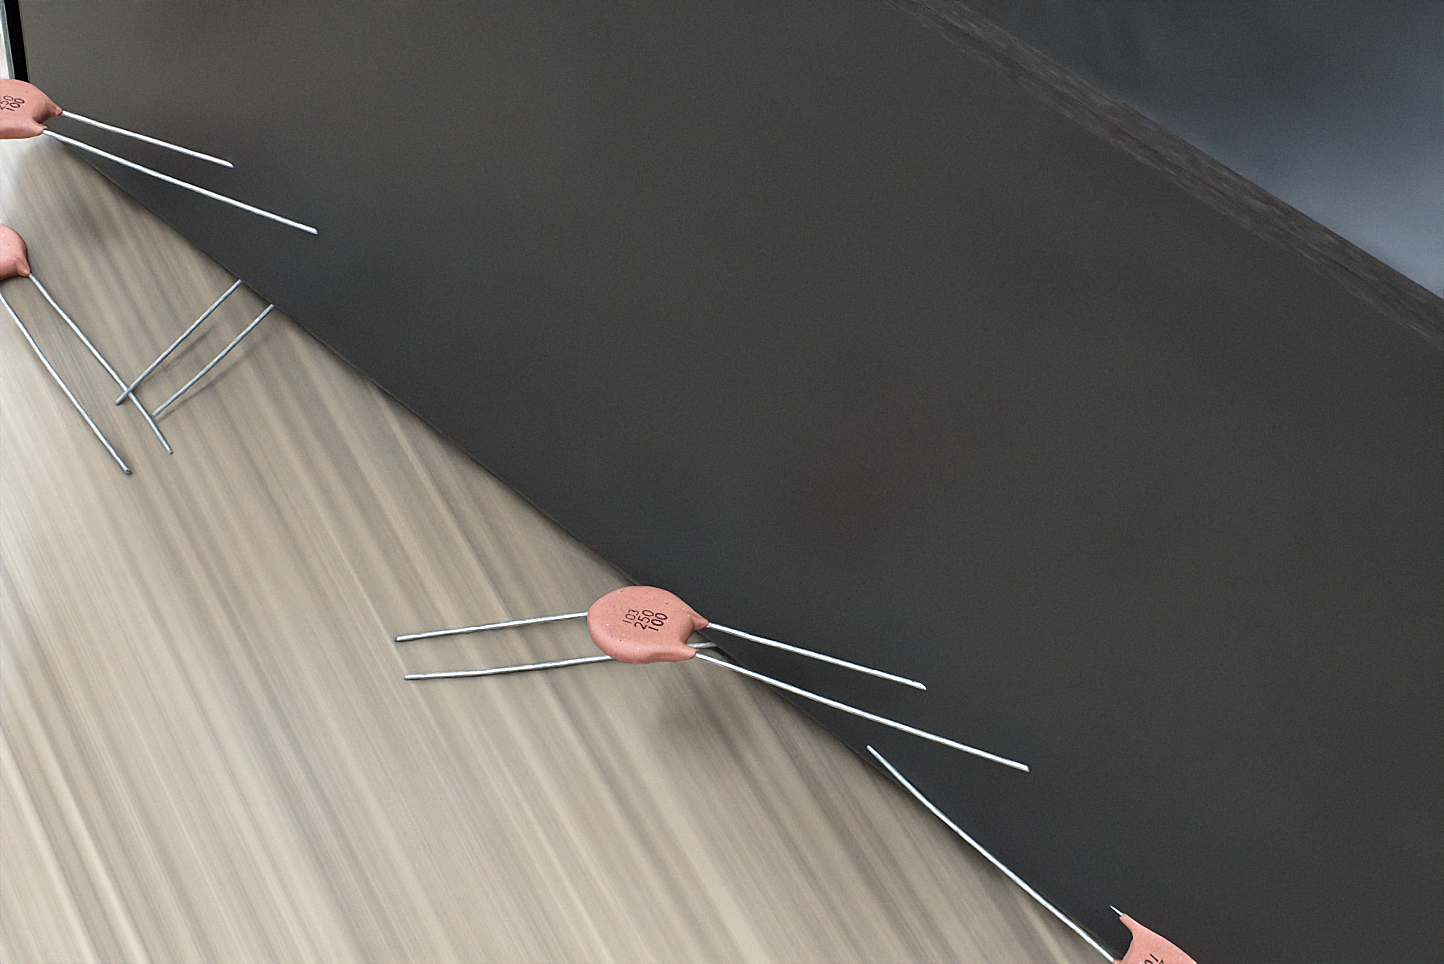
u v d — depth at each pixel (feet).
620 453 1.535
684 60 1.371
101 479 1.642
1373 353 1.172
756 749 1.535
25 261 1.734
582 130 1.443
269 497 1.636
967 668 1.422
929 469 1.379
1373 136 1.099
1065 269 1.265
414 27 1.497
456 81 1.493
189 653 1.569
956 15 1.241
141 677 1.559
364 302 1.633
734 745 1.537
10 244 1.737
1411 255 1.129
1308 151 1.132
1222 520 1.266
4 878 1.481
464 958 1.456
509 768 1.526
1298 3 1.079
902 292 1.339
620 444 1.531
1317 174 1.138
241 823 1.503
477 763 1.528
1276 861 1.335
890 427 1.384
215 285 1.734
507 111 1.476
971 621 1.405
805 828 1.506
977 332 1.318
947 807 1.478
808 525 1.456
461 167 1.521
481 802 1.513
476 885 1.482
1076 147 1.231
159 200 1.731
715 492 1.495
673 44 1.371
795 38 1.315
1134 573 1.317
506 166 1.495
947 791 1.473
